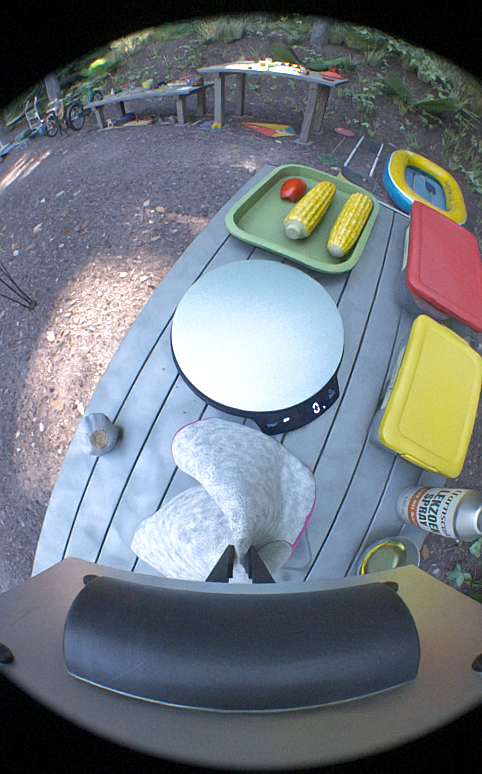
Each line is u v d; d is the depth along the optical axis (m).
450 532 0.196
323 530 0.293
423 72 1.035
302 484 0.282
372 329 0.360
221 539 0.172
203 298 0.316
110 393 0.314
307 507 0.290
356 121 1.916
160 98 2.069
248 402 0.289
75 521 0.270
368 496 0.306
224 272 0.327
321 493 0.303
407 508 0.275
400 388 0.277
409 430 0.268
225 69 1.040
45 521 0.264
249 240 0.350
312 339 0.312
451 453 0.265
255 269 0.331
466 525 0.180
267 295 0.322
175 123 1.777
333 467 0.312
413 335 0.297
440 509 0.217
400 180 1.416
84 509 0.276
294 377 0.299
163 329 0.340
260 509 0.181
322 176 0.416
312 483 0.285
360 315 0.364
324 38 1.112
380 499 0.308
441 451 0.265
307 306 0.322
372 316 0.366
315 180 0.430
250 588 0.072
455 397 0.282
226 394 0.290
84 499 0.279
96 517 0.275
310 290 0.329
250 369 0.298
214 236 0.383
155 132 1.725
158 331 0.338
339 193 0.430
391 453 0.320
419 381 0.283
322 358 0.307
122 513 0.280
